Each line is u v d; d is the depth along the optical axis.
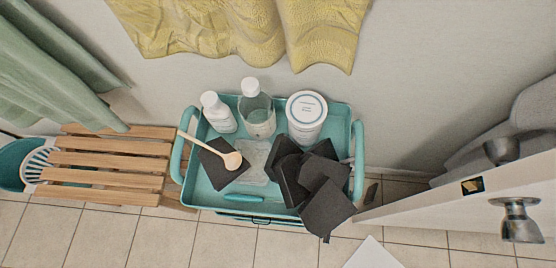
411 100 0.700
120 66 0.693
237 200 0.663
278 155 0.640
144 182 0.960
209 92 0.609
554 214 0.548
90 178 0.971
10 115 0.810
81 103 0.665
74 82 0.594
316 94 0.622
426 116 0.774
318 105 0.613
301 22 0.359
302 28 0.369
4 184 1.213
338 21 0.367
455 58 0.532
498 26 0.448
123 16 0.382
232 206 0.684
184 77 0.711
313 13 0.356
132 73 0.720
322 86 0.681
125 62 0.673
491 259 1.245
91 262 1.286
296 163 0.628
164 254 1.290
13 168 1.303
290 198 0.594
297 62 0.423
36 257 1.301
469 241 1.275
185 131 0.630
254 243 1.297
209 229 1.325
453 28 0.462
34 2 0.509
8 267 1.288
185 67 0.665
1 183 1.206
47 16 0.542
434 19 0.448
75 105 0.709
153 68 0.685
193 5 0.353
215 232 1.320
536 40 0.467
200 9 0.361
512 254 1.250
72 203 1.389
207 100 0.602
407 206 0.681
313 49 0.419
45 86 0.615
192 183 0.685
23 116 0.838
